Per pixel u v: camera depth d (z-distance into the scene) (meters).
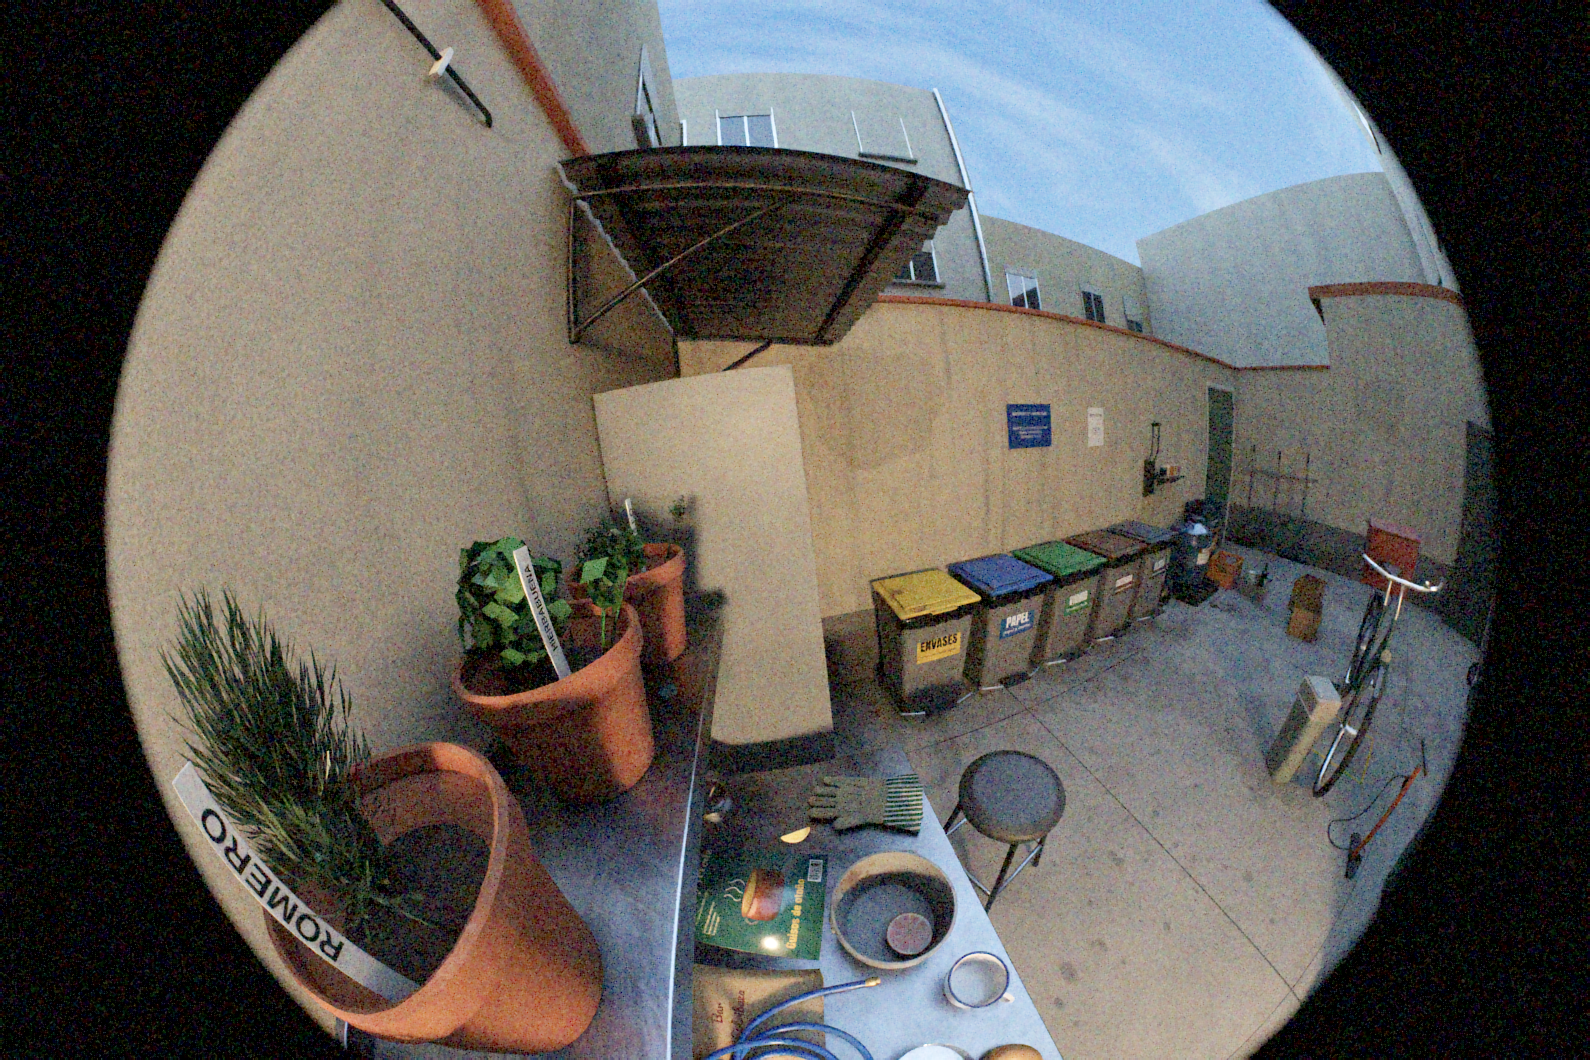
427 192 0.160
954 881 0.413
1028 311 1.822
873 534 2.026
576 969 0.073
